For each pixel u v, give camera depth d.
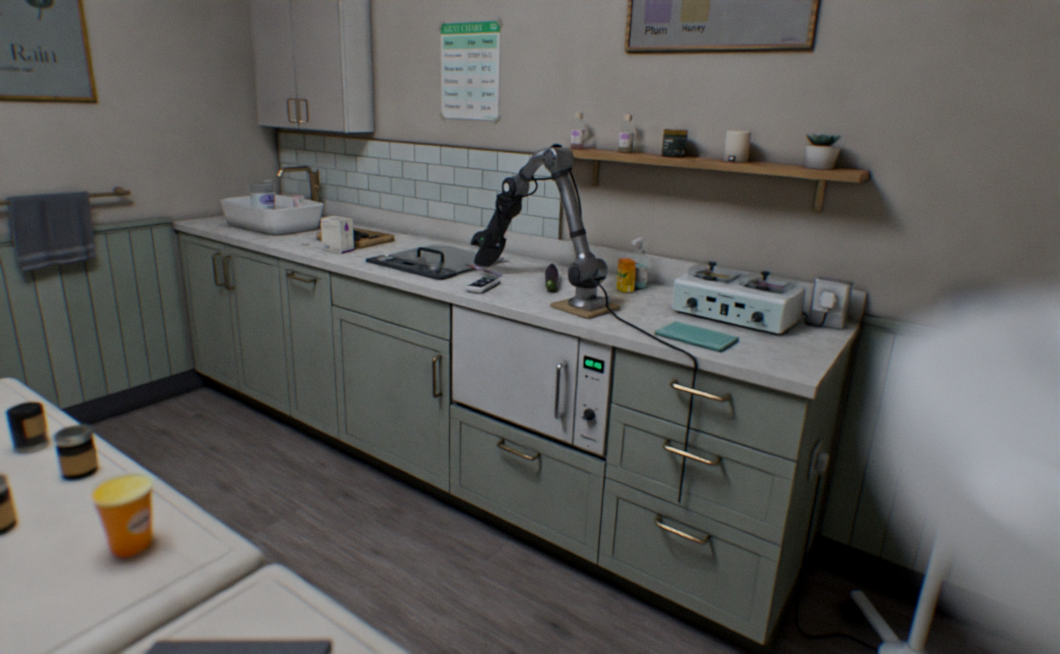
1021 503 0.108
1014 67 1.577
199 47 2.942
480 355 2.038
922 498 0.134
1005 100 1.600
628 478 1.809
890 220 1.804
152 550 1.060
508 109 2.474
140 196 2.862
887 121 1.757
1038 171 1.593
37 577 0.992
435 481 2.307
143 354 3.000
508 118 2.483
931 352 0.157
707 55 1.997
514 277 2.255
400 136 2.839
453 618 1.870
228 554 1.063
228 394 3.210
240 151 3.199
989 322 0.168
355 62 2.766
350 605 1.904
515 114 2.460
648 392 1.714
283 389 2.767
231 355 2.964
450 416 2.185
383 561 2.090
